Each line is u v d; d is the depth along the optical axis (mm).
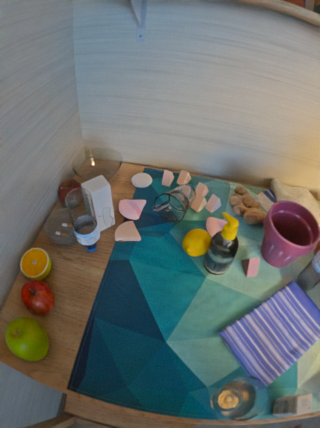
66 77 610
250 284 565
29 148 537
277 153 730
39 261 518
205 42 539
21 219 556
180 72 613
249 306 526
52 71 534
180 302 529
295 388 379
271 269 594
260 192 785
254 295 545
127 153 841
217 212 715
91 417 525
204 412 358
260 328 477
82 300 514
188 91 650
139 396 379
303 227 584
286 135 680
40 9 376
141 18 506
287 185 807
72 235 631
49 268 521
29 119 507
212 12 473
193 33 526
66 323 472
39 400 621
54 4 412
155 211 704
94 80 664
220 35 517
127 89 674
